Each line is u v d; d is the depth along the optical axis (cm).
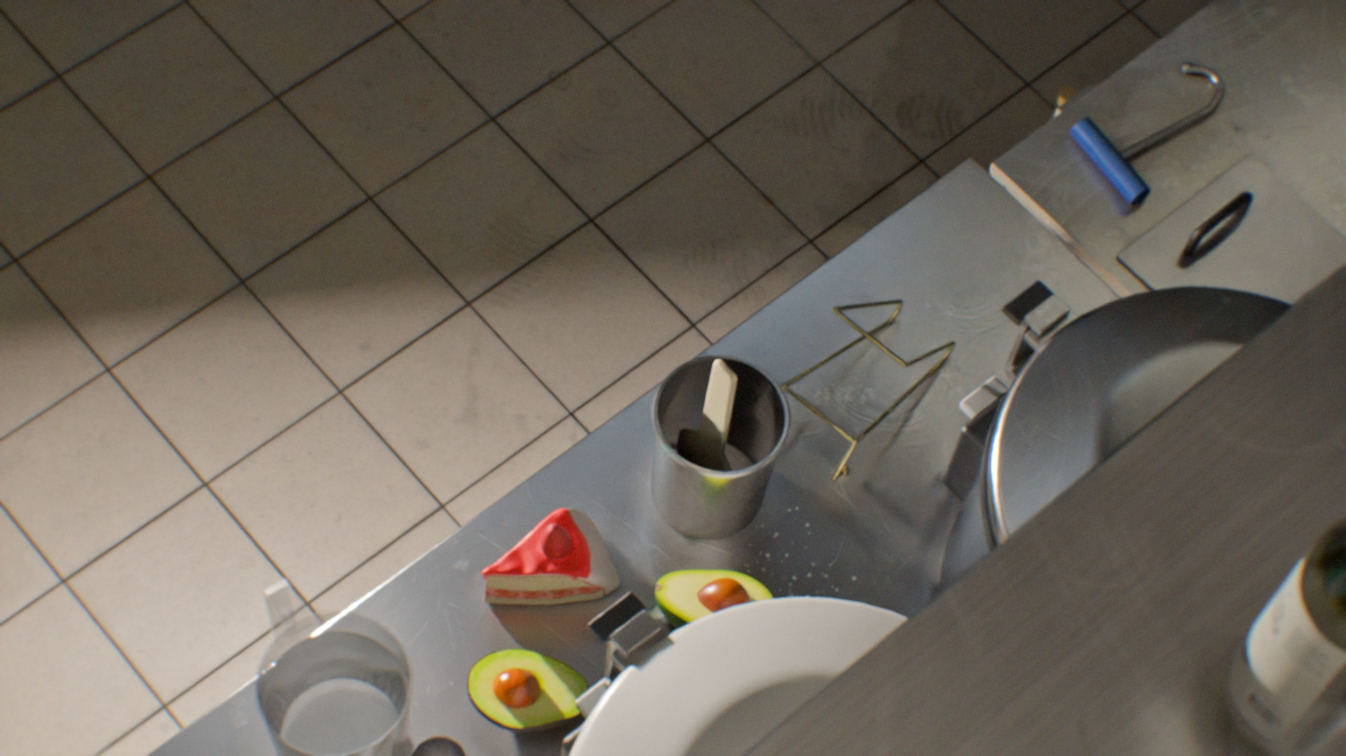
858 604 163.2
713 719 155.6
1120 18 327.2
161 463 284.7
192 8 317.0
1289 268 212.9
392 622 185.7
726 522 188.2
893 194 310.5
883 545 191.9
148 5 316.4
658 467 185.5
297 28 316.4
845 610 162.5
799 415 197.0
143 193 302.5
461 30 318.1
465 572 188.2
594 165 309.3
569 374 294.3
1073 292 204.6
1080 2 327.7
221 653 273.8
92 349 291.6
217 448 286.2
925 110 317.2
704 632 160.9
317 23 317.0
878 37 322.5
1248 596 119.8
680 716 156.2
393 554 281.2
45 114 307.1
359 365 292.9
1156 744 115.7
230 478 284.4
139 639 273.9
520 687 178.6
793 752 114.2
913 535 192.5
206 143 306.8
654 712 156.9
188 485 283.6
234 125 308.4
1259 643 110.8
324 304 296.6
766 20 322.5
